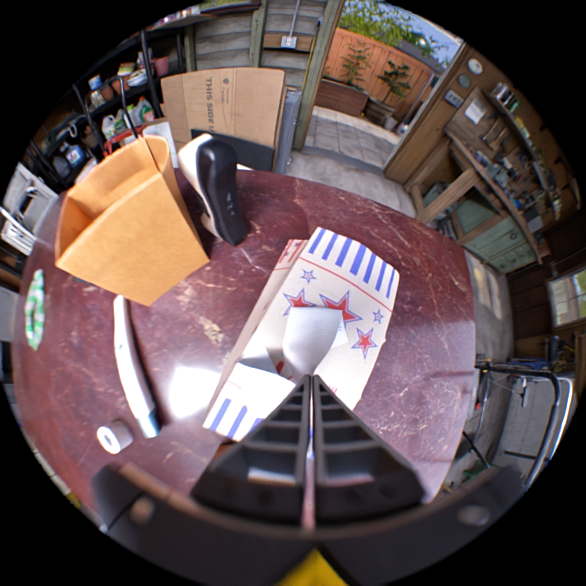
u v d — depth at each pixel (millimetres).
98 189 132
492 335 1320
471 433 953
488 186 656
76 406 154
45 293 187
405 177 1475
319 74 653
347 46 957
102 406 185
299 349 162
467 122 545
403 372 307
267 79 328
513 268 1322
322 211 373
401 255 379
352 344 211
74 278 233
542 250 717
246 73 309
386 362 307
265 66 626
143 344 246
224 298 294
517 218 640
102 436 131
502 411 1085
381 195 1446
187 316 275
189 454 206
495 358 1252
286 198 368
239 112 493
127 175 159
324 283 227
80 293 231
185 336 266
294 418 78
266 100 417
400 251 382
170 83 330
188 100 447
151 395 225
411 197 1555
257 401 152
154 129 693
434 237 429
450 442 270
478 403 695
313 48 444
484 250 1325
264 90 376
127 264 162
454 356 337
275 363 185
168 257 217
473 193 1144
